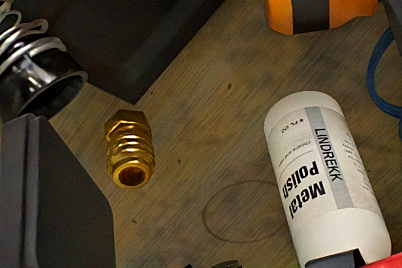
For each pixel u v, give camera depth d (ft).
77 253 0.490
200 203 2.028
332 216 1.559
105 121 1.830
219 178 1.981
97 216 0.546
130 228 2.057
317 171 1.646
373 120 1.917
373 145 1.968
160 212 2.033
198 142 1.900
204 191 2.003
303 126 1.744
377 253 1.544
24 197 0.467
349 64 1.804
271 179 2.003
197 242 2.118
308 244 1.563
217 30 1.708
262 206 2.060
